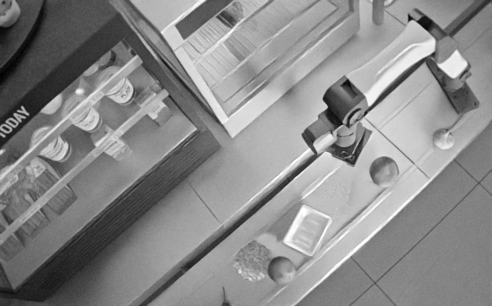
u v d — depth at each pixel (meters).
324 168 1.235
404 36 0.841
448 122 1.193
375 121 1.246
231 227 1.295
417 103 1.234
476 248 1.818
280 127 1.250
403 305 1.816
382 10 1.238
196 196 1.238
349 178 1.208
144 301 1.278
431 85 1.242
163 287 1.294
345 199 1.190
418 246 1.886
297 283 1.143
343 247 1.147
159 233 1.225
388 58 0.842
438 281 1.813
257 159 1.233
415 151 1.188
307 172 1.243
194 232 1.202
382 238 1.937
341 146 1.010
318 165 1.242
